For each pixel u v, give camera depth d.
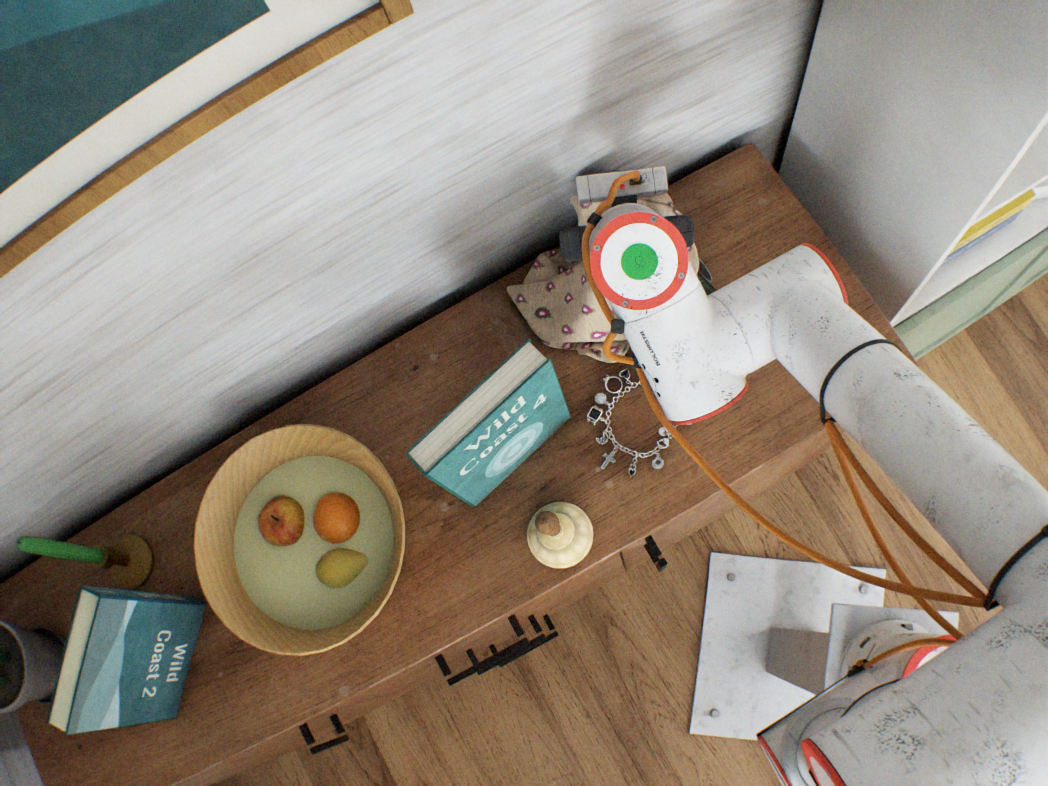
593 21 0.723
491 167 0.864
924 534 1.642
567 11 0.694
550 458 0.991
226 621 0.889
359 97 0.665
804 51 0.954
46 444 0.861
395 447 1.023
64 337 0.722
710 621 1.653
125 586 1.019
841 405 0.574
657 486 0.963
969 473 0.474
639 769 1.602
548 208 1.007
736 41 0.865
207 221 0.700
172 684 0.947
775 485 1.721
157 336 0.810
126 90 0.514
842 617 0.956
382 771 1.672
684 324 0.636
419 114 0.726
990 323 1.741
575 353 1.022
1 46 0.419
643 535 0.950
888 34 0.755
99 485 1.019
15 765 1.434
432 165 0.807
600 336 0.988
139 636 0.860
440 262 0.991
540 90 0.783
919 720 0.374
